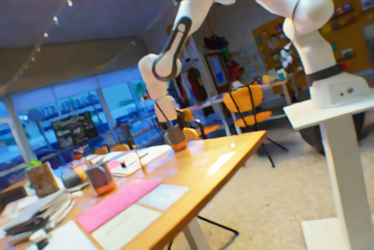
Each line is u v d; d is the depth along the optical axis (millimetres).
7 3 2781
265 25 4933
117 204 514
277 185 1548
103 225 419
